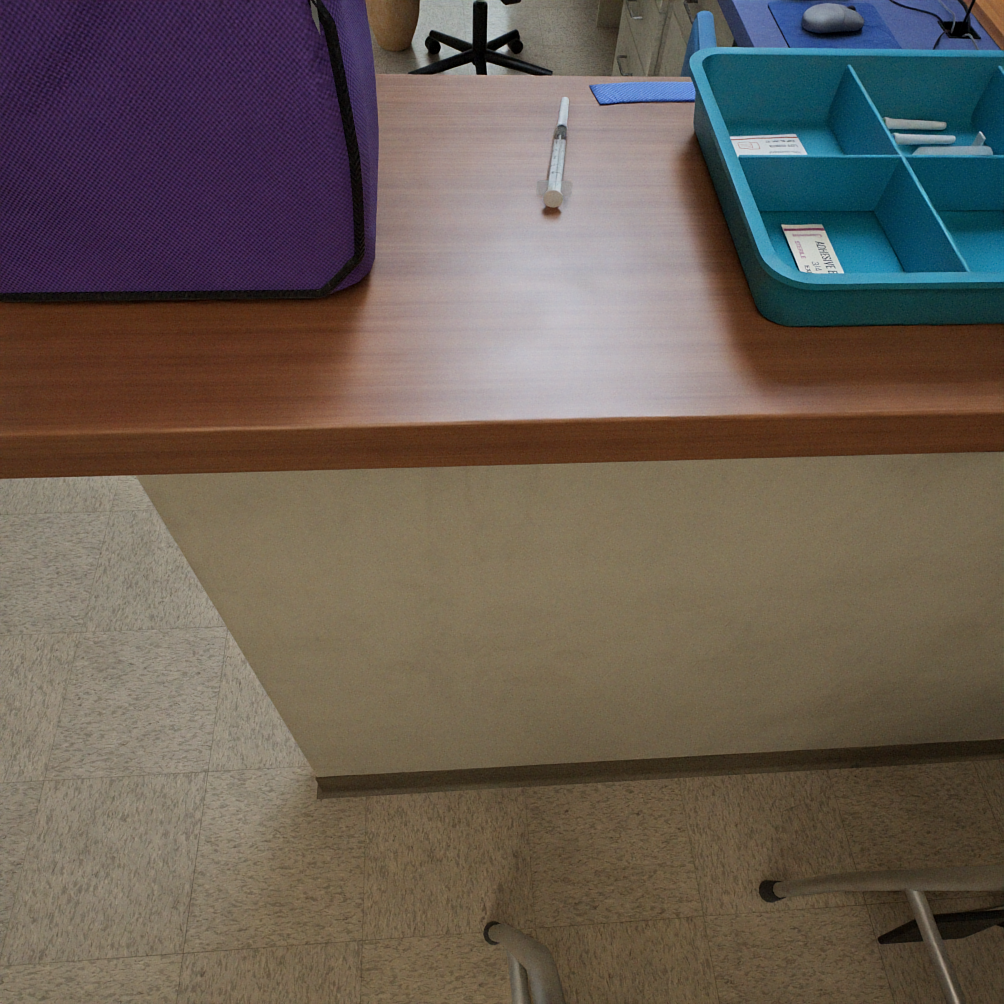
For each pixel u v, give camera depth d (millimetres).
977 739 1501
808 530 773
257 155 363
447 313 436
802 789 1540
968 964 1385
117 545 1771
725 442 421
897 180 472
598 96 563
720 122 472
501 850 1454
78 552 1757
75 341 412
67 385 395
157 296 415
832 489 712
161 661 1626
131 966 1328
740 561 819
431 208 486
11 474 403
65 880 1395
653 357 424
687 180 514
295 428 388
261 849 1437
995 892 1452
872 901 1434
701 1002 1336
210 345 415
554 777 1516
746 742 1410
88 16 319
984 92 547
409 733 1235
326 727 1183
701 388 413
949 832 1507
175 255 399
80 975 1318
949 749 1539
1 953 1330
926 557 839
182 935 1357
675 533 760
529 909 1402
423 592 830
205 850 1432
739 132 543
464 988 1332
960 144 547
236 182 374
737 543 786
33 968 1320
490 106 552
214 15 322
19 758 1507
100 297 413
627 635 964
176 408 390
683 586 859
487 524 723
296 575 781
